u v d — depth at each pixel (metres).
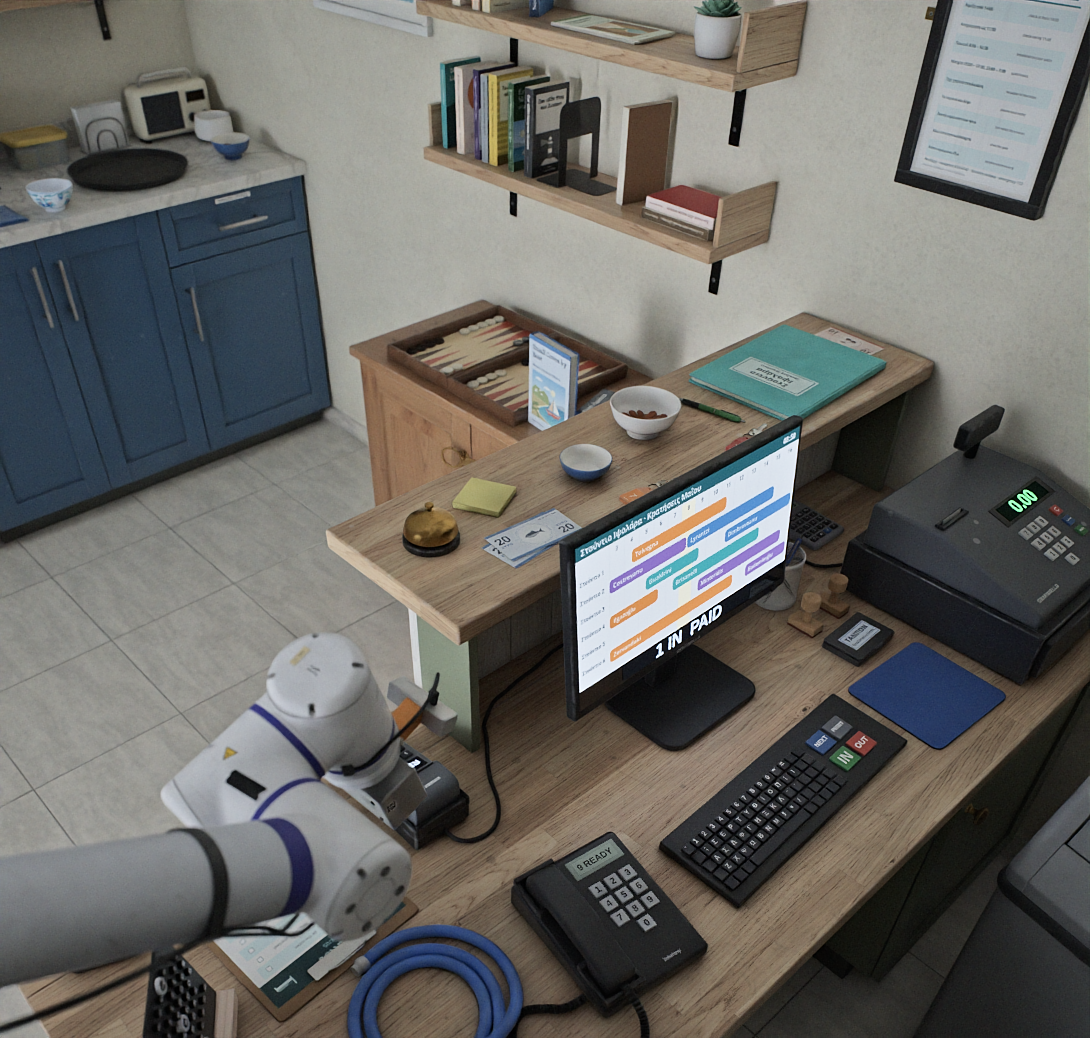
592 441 1.705
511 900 1.356
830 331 2.027
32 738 2.616
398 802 1.140
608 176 2.303
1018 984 1.618
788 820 1.460
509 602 1.396
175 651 2.868
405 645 2.897
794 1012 2.075
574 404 2.203
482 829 1.461
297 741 0.966
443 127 2.421
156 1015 1.074
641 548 1.389
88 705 2.707
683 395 1.827
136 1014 1.245
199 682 2.776
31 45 3.048
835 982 2.126
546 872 1.313
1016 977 1.616
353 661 0.982
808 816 1.460
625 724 1.619
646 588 1.440
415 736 1.595
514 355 2.520
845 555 1.833
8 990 2.094
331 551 3.226
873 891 1.411
